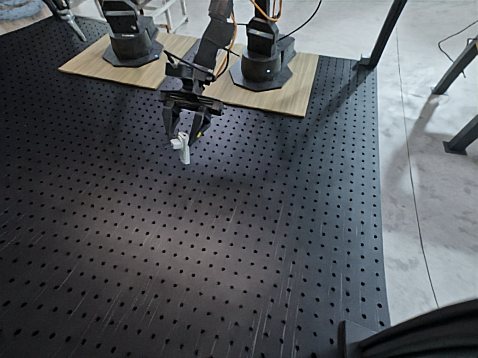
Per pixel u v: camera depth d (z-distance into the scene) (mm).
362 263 540
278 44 980
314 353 453
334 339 464
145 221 600
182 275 526
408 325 322
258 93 884
